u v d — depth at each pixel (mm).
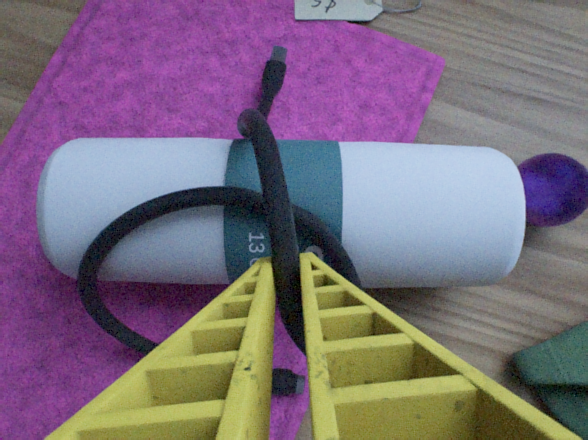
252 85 262
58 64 262
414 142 260
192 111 258
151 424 51
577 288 243
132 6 272
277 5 275
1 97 261
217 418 51
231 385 57
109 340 228
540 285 243
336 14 273
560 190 213
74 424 52
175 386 65
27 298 232
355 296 86
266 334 85
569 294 243
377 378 66
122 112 257
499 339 236
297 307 120
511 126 264
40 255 237
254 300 90
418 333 67
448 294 241
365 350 64
